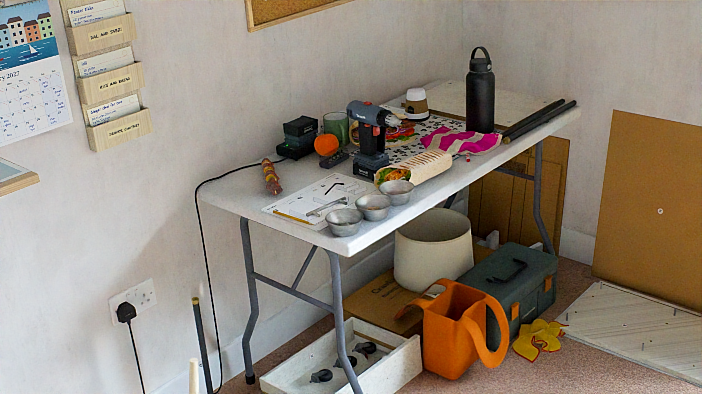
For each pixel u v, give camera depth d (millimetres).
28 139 2049
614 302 3028
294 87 2696
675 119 2871
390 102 3011
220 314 2699
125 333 2426
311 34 2694
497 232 3419
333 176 2452
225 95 2486
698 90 2782
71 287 2248
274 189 2341
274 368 2680
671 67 2815
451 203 3329
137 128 2236
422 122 2809
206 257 2523
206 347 2688
